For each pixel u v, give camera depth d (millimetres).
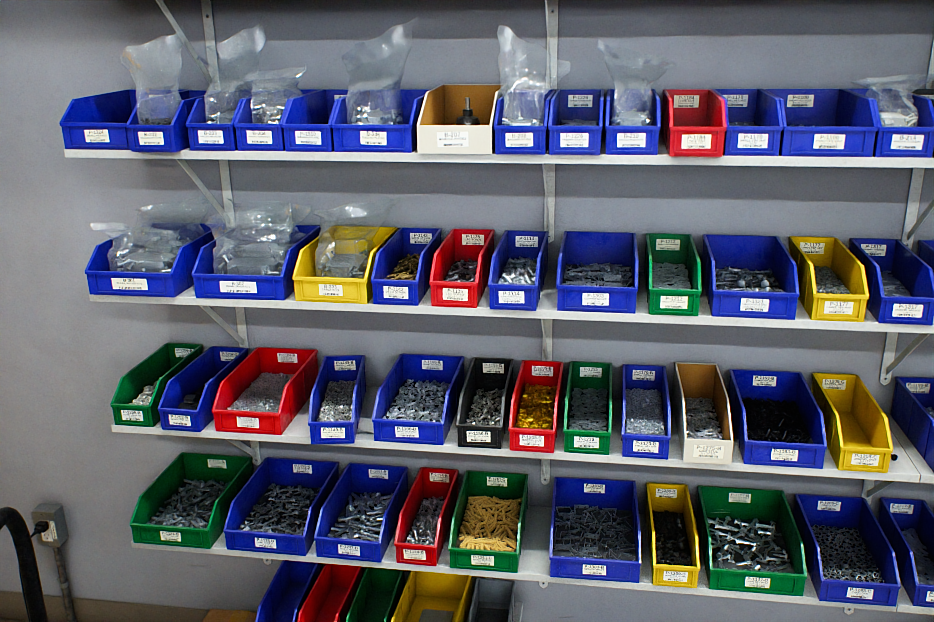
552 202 2053
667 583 2004
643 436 1889
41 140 2206
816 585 1978
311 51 2026
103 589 2674
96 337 2376
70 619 2702
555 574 2043
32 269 2335
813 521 2205
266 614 2324
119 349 2377
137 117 1841
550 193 2047
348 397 2151
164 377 2126
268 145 1807
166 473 2353
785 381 2101
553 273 2085
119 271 1955
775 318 1762
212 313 2113
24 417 2503
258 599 2594
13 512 1852
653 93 1863
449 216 2107
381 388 2038
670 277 1946
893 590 1918
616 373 2177
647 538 2173
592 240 2061
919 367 2054
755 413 2046
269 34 2028
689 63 1907
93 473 2532
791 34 1857
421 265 1882
